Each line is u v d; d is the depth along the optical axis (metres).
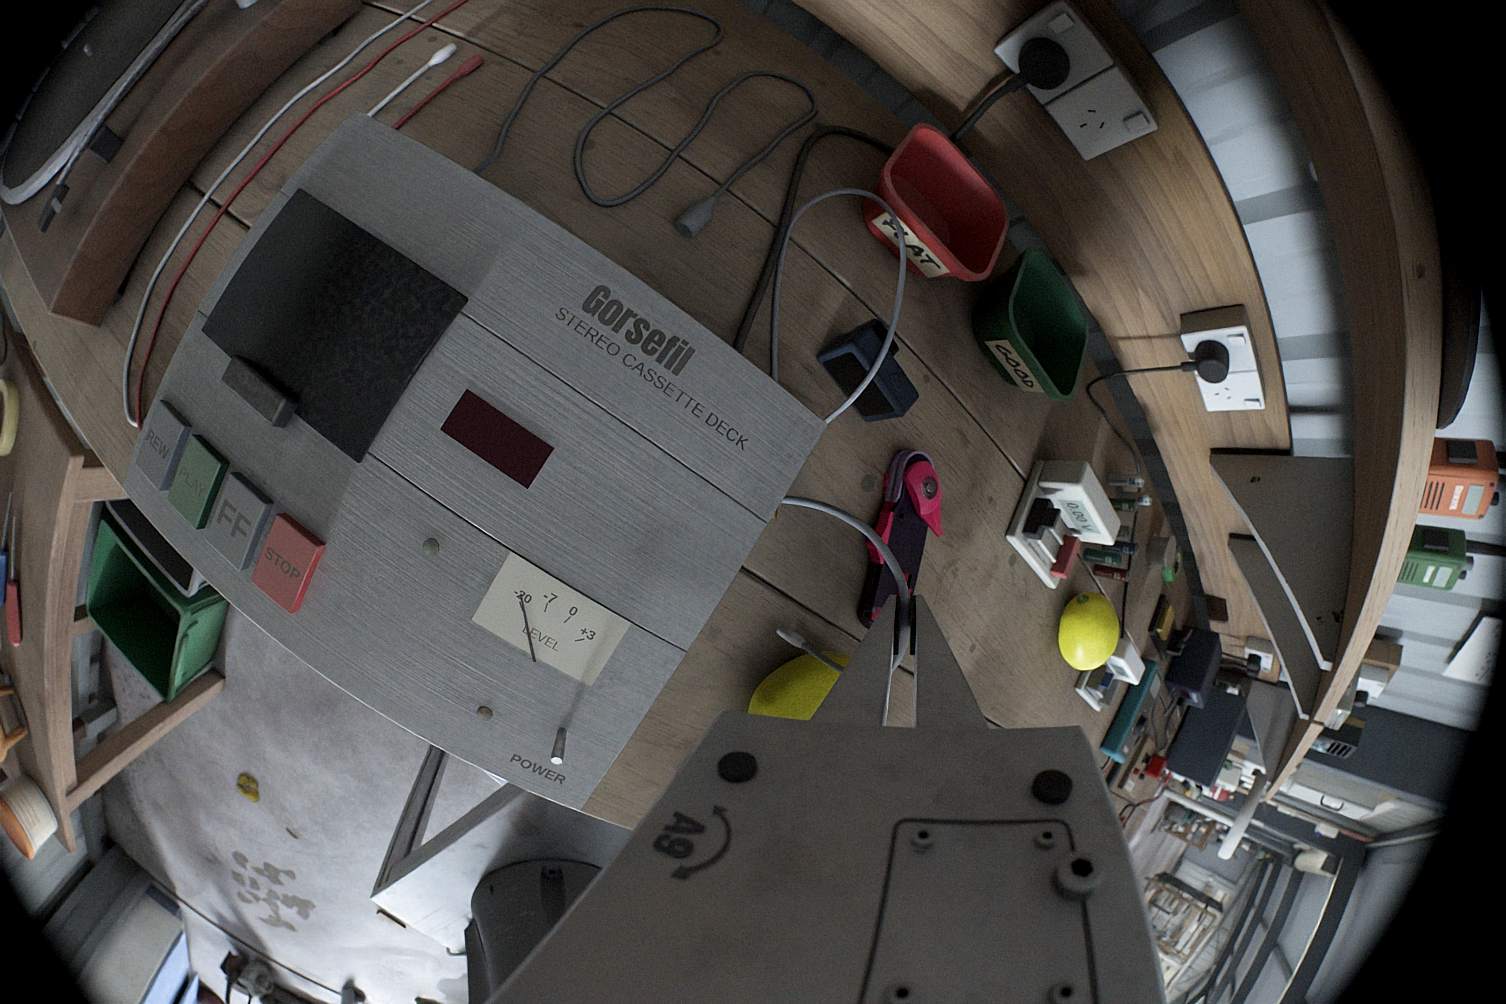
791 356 0.304
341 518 0.156
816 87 0.297
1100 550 0.415
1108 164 0.233
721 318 0.288
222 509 0.130
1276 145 0.109
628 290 0.186
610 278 0.184
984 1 0.174
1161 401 0.397
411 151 0.148
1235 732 0.575
